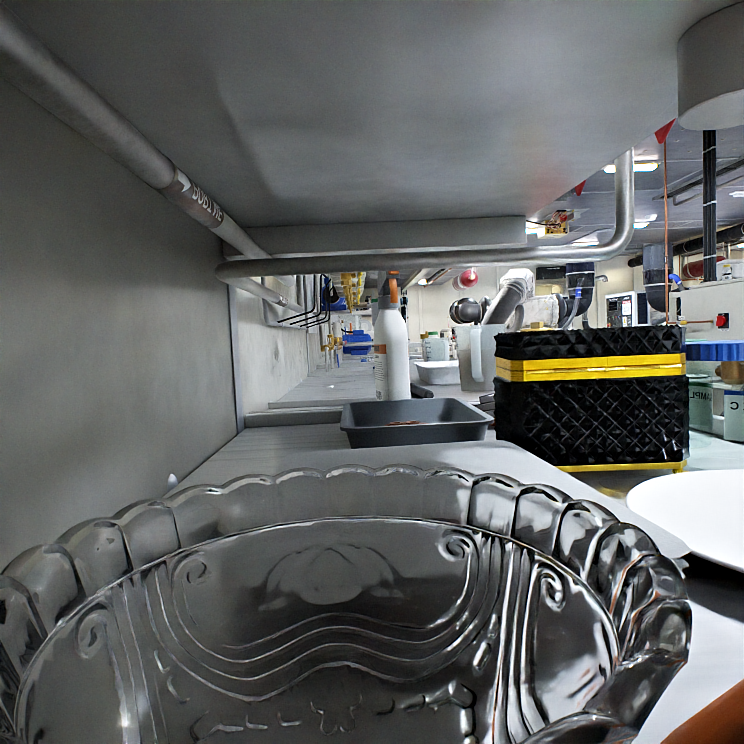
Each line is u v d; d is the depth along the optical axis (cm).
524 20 27.8
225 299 76.5
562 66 32.9
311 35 28.2
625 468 45.4
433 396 107.3
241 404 82.1
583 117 41.1
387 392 93.2
